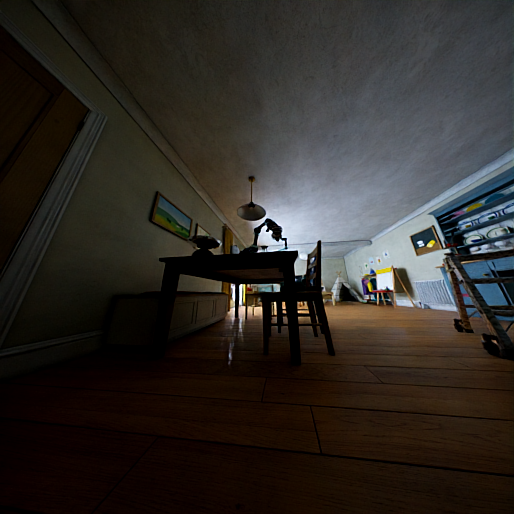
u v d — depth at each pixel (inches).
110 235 39.59
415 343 36.73
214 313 66.03
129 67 39.22
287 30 34.12
